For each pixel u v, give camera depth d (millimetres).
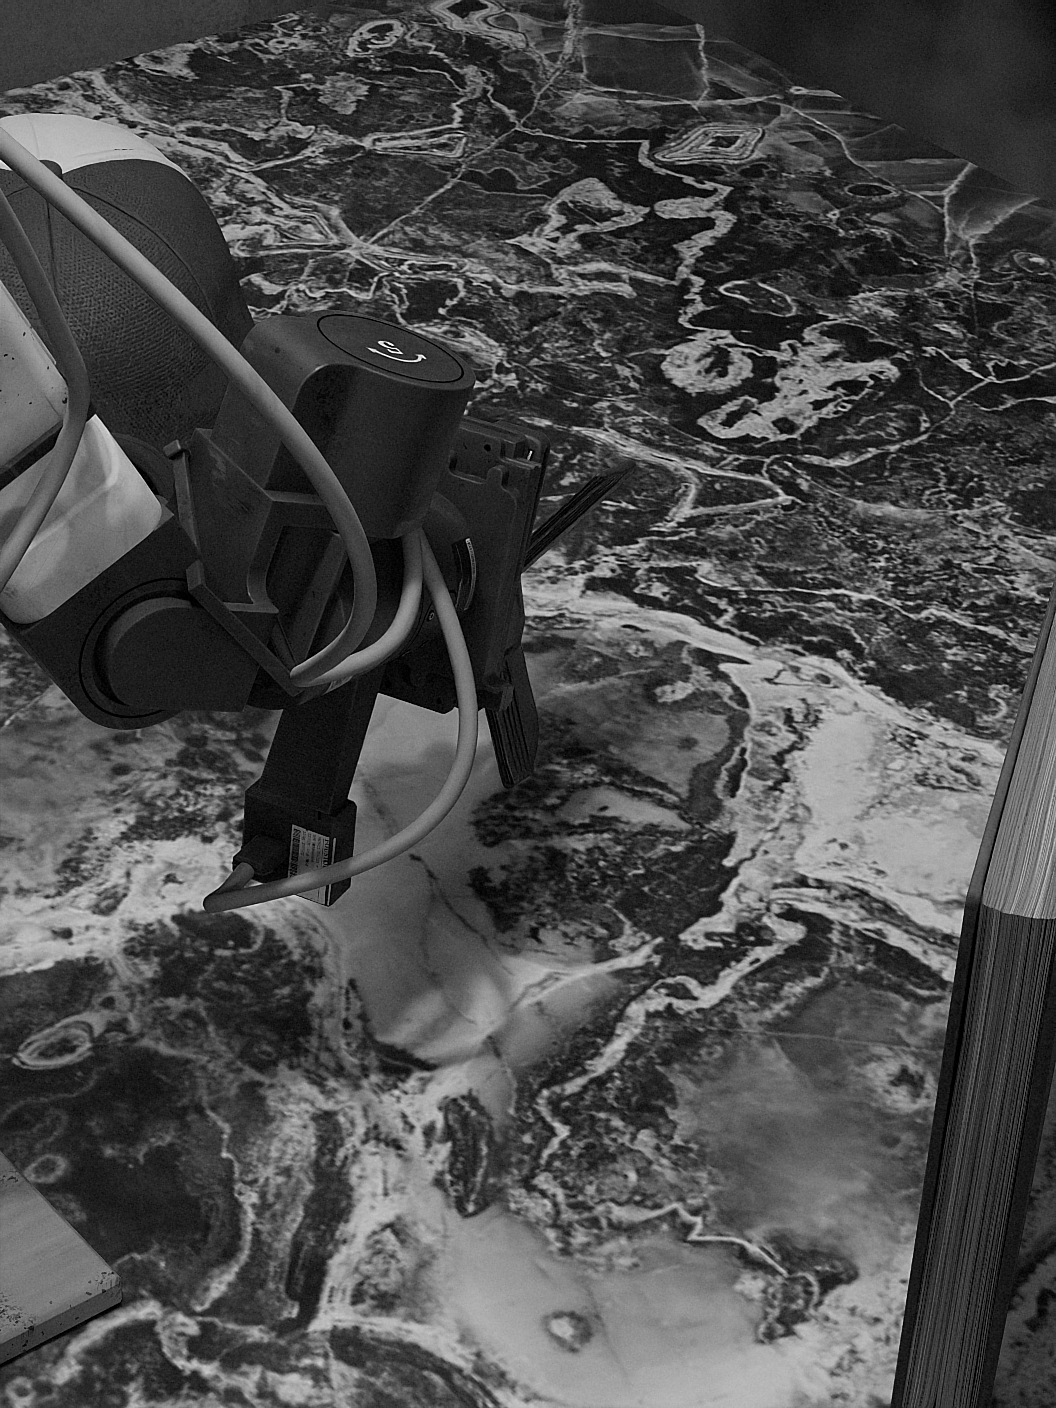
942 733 1292
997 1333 958
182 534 954
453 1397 994
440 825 1230
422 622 1066
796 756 1276
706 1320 1025
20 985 1145
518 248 1622
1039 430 1493
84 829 1220
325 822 1079
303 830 1085
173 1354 1004
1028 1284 1043
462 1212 1060
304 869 1092
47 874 1197
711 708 1300
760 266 1616
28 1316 999
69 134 1396
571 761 1267
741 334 1558
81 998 1140
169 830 1221
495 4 1872
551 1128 1095
